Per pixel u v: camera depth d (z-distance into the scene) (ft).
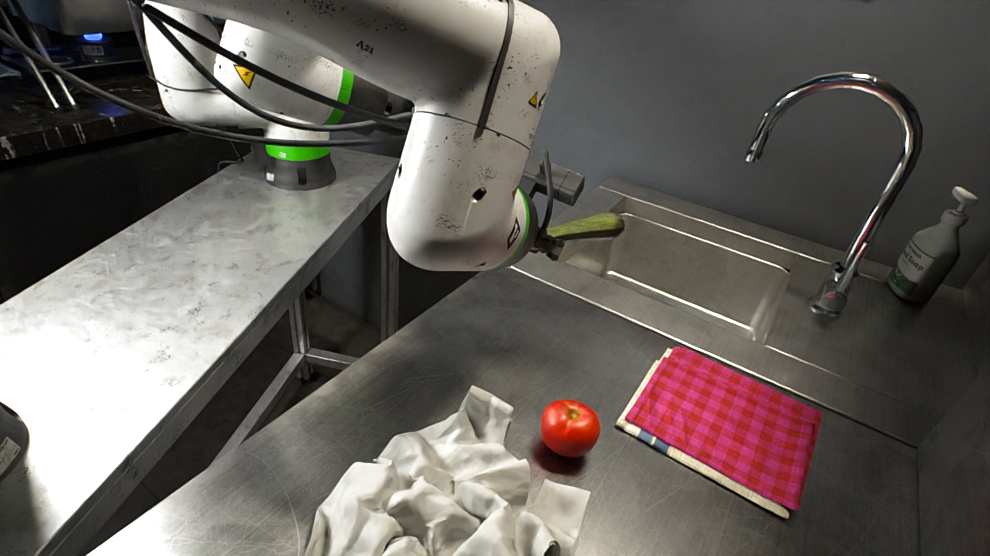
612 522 1.761
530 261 3.073
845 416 2.290
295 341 5.738
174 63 3.145
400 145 5.430
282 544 1.598
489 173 1.383
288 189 3.811
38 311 2.527
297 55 1.977
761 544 1.748
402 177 1.433
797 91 2.595
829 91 3.249
